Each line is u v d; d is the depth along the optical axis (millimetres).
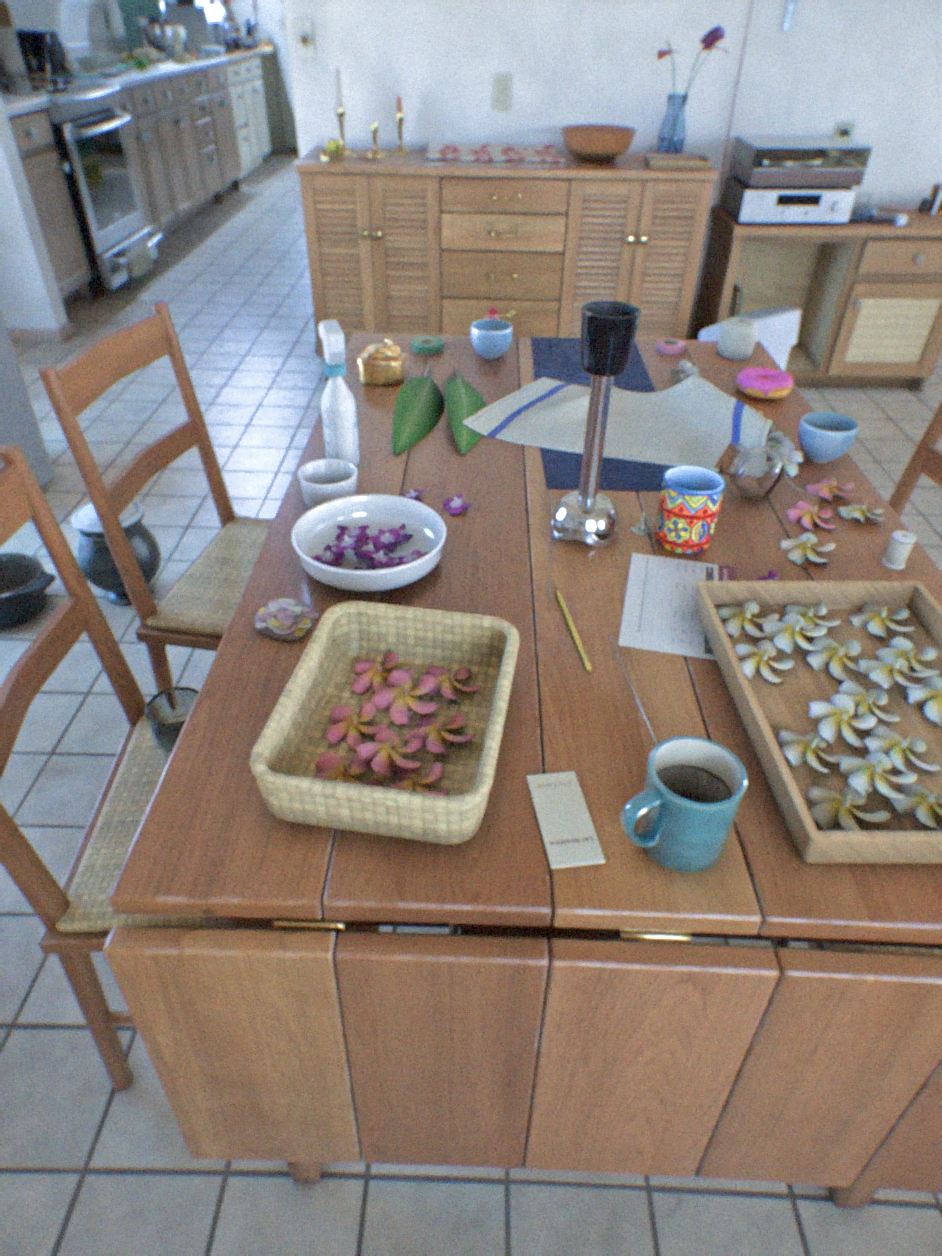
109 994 1418
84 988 1118
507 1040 770
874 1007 715
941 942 705
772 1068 785
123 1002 1407
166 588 2388
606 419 1090
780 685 922
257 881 716
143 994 736
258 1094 849
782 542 1170
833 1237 1164
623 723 880
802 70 3314
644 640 996
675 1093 823
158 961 704
